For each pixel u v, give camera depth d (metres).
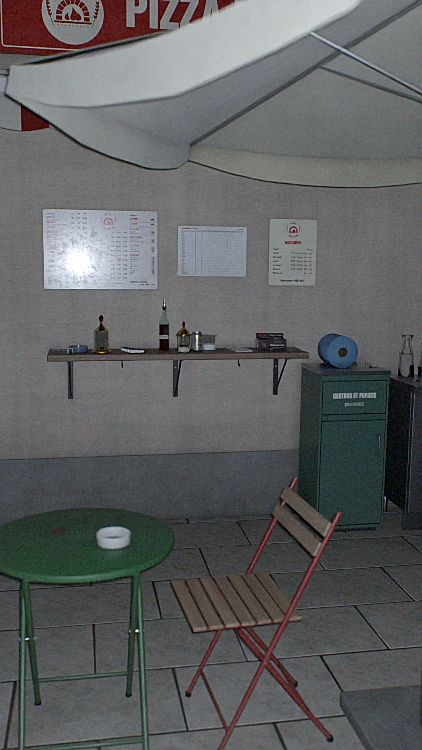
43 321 4.323
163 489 4.585
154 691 2.764
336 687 2.803
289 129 3.019
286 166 3.231
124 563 2.171
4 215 4.198
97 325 4.380
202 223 4.399
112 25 4.119
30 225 4.231
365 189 4.541
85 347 4.183
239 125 3.014
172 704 2.684
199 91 2.444
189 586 2.591
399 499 4.494
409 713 2.542
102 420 4.470
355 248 4.585
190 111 2.612
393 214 4.595
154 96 1.568
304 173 3.239
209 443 4.608
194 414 4.564
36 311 4.307
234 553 4.094
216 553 4.091
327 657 3.020
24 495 4.440
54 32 4.073
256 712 2.641
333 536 4.366
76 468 4.471
